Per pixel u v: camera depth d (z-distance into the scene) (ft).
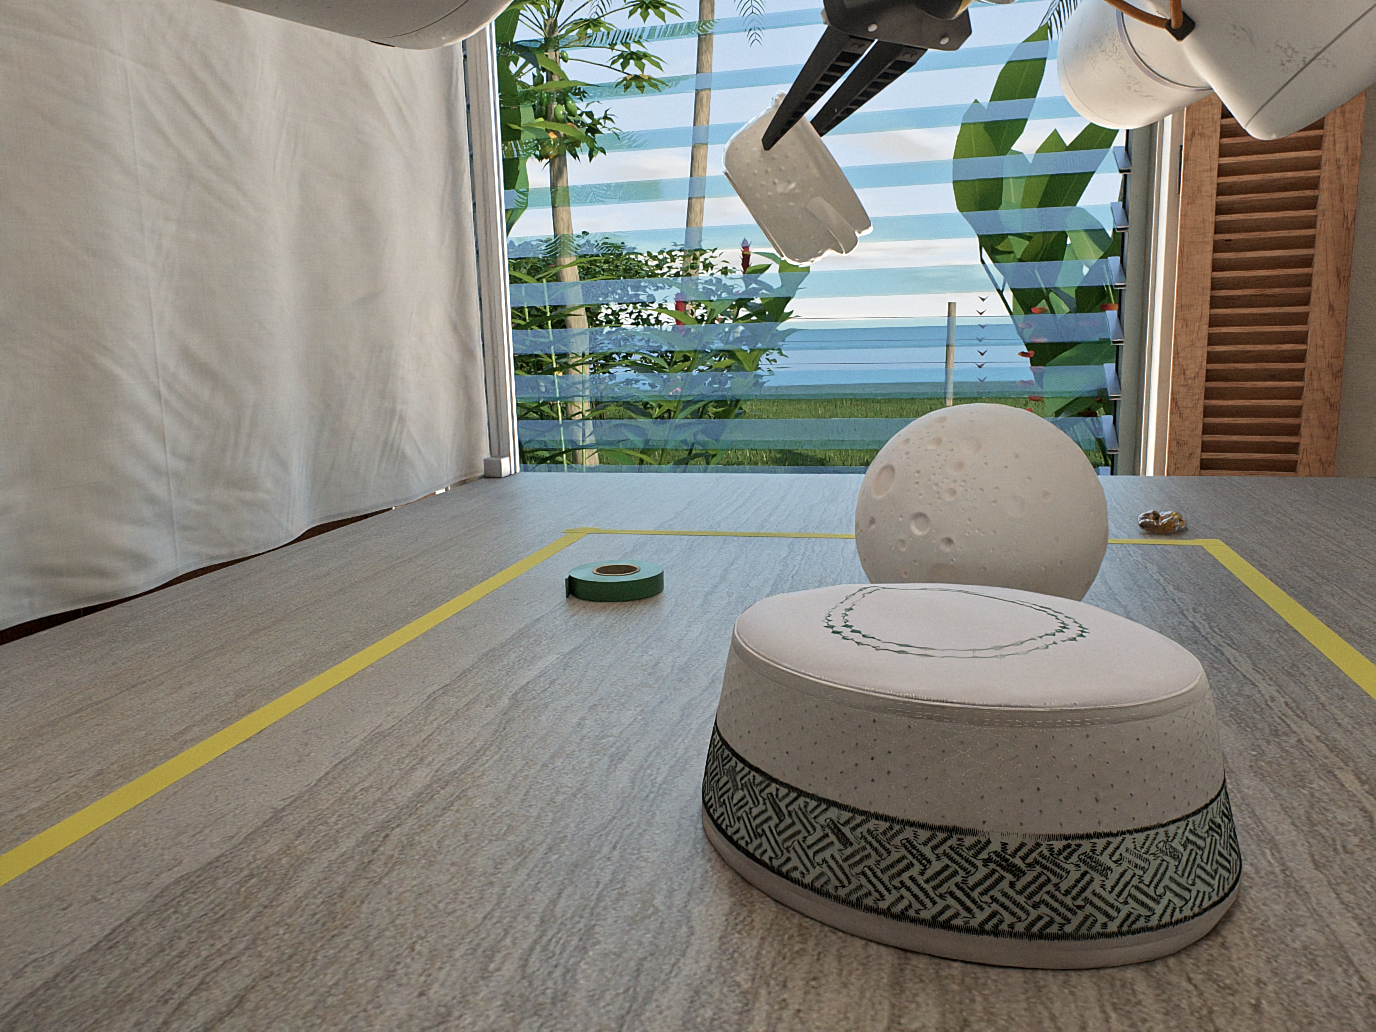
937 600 1.302
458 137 4.498
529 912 1.151
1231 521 3.200
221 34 2.973
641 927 1.116
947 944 1.040
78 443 2.516
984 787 1.030
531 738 1.645
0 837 1.364
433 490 4.267
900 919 1.056
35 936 1.132
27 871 1.273
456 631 2.252
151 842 1.338
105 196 2.555
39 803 1.462
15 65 2.343
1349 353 5.089
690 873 1.224
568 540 3.199
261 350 3.152
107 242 2.563
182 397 2.871
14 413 2.386
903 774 1.060
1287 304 4.751
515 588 2.618
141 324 2.690
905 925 1.057
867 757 1.081
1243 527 3.106
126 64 2.632
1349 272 4.584
